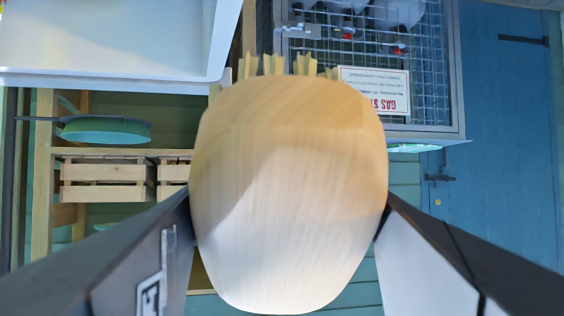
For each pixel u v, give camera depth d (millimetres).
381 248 119
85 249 81
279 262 128
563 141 2244
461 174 2049
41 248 1121
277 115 81
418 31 2055
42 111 1150
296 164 86
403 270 100
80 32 663
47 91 1158
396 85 1489
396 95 1486
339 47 1938
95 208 1619
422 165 1997
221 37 523
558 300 62
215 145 85
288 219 103
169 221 104
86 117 818
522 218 2124
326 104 83
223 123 85
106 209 1629
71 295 64
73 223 1521
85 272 71
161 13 697
